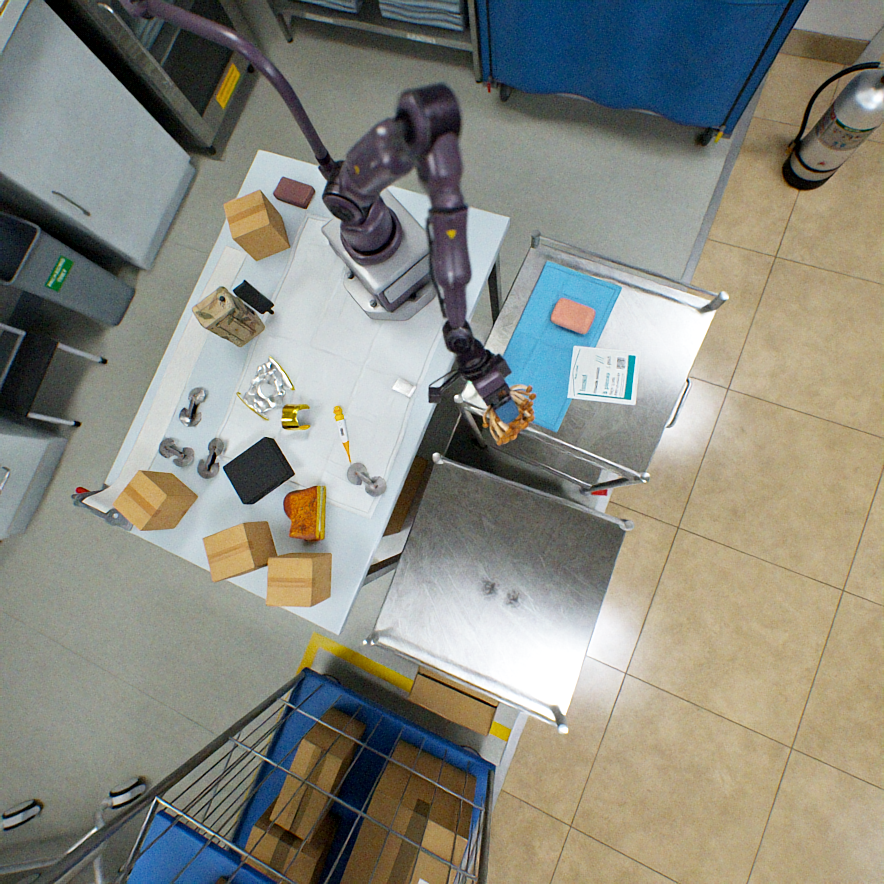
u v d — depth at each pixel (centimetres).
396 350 110.3
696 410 179.7
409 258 93.7
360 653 186.4
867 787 154.5
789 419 174.1
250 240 111.8
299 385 112.9
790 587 166.3
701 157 193.5
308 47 232.6
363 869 130.0
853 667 159.9
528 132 207.3
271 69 77.8
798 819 156.2
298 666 189.5
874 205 180.2
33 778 200.3
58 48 160.4
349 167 71.9
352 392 110.5
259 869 143.8
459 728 176.7
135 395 219.5
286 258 118.5
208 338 118.8
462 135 212.2
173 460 113.4
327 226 97.7
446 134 55.6
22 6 144.7
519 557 99.3
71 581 210.9
